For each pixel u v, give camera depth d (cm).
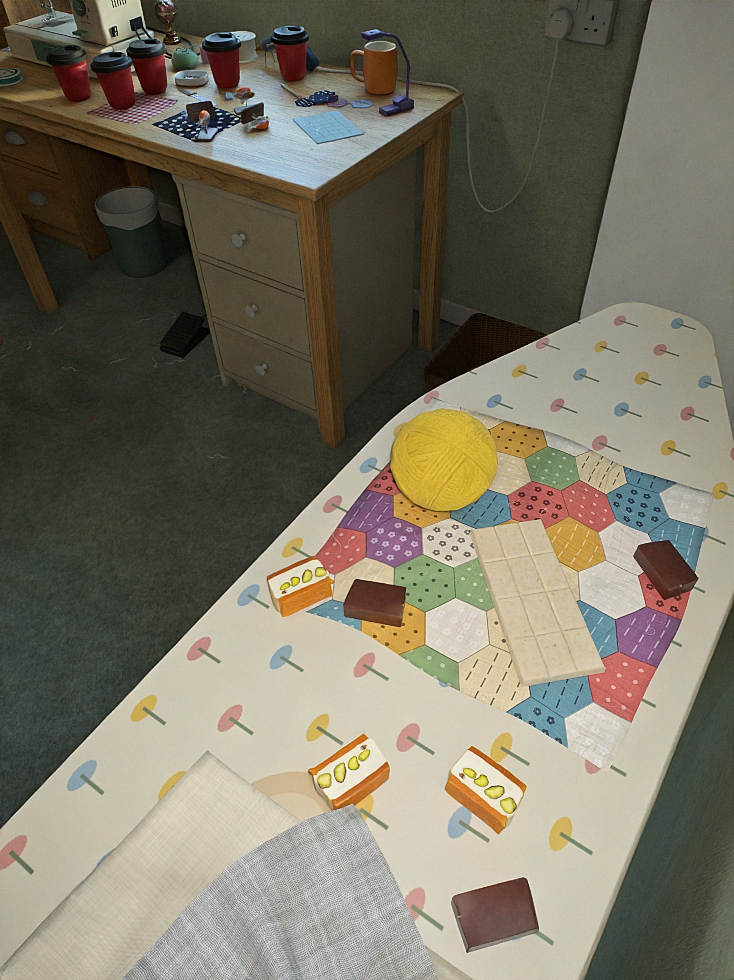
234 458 193.4
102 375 218.7
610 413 72.6
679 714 51.1
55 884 44.6
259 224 161.2
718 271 91.2
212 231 171.9
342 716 51.6
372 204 173.0
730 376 99.4
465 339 206.4
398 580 59.4
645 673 53.2
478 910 41.7
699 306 95.6
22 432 202.3
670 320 83.1
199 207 169.0
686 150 84.3
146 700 52.8
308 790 48.2
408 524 63.3
